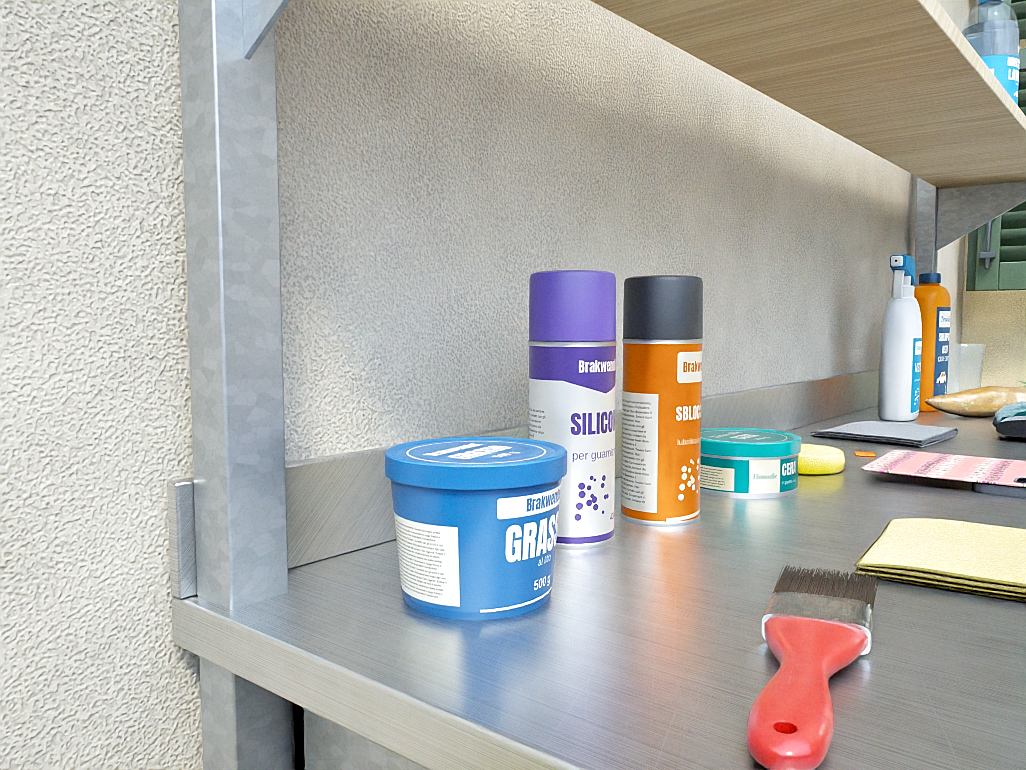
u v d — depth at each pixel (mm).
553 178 764
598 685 366
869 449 1040
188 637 474
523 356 742
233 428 457
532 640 417
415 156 627
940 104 1037
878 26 762
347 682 381
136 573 474
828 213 1349
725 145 1040
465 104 667
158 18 467
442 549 441
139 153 463
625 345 661
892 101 1023
